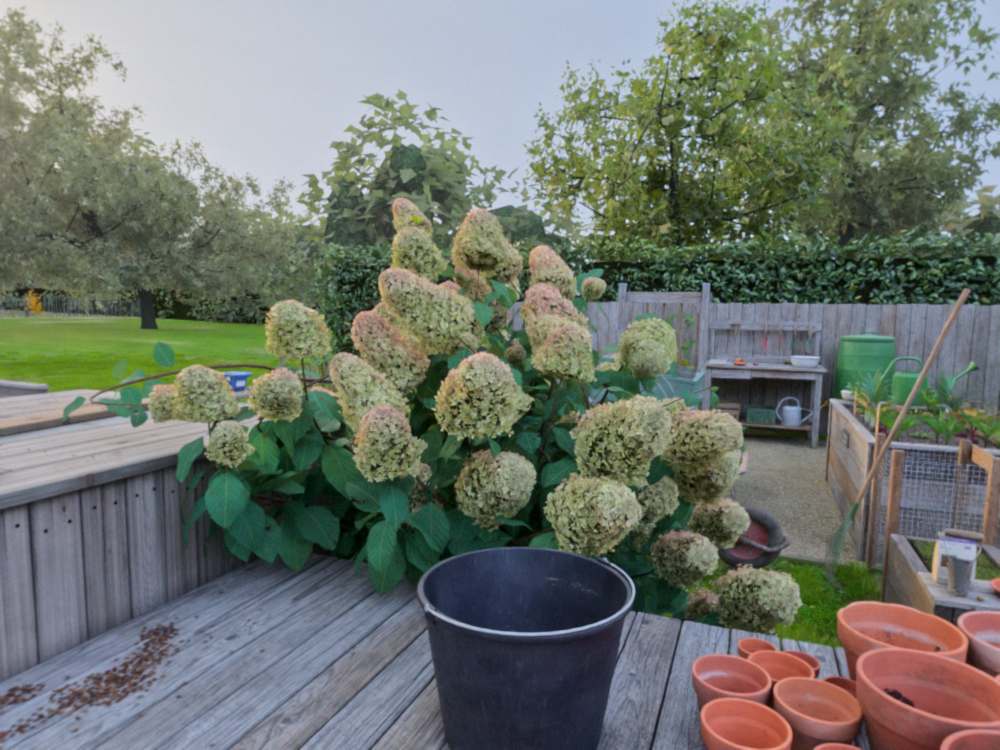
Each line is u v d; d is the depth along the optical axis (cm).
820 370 702.1
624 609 99.4
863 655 101.9
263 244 3344.5
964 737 82.8
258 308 3885.4
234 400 152.3
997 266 843.3
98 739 108.1
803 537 425.4
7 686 122.0
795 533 431.0
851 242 889.3
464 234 206.4
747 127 1484.9
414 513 158.7
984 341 708.1
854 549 403.4
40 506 129.1
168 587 159.0
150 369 1298.5
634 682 126.5
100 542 141.6
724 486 179.3
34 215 2269.3
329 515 171.5
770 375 724.4
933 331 724.5
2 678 124.2
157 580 155.9
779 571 366.3
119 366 169.8
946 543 248.3
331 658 133.5
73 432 180.3
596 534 132.6
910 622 123.9
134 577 150.0
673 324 826.0
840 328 757.8
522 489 143.5
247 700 118.7
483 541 156.7
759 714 100.2
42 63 2112.4
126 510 147.4
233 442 138.7
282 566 181.5
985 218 2623.1
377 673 128.8
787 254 914.8
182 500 161.4
